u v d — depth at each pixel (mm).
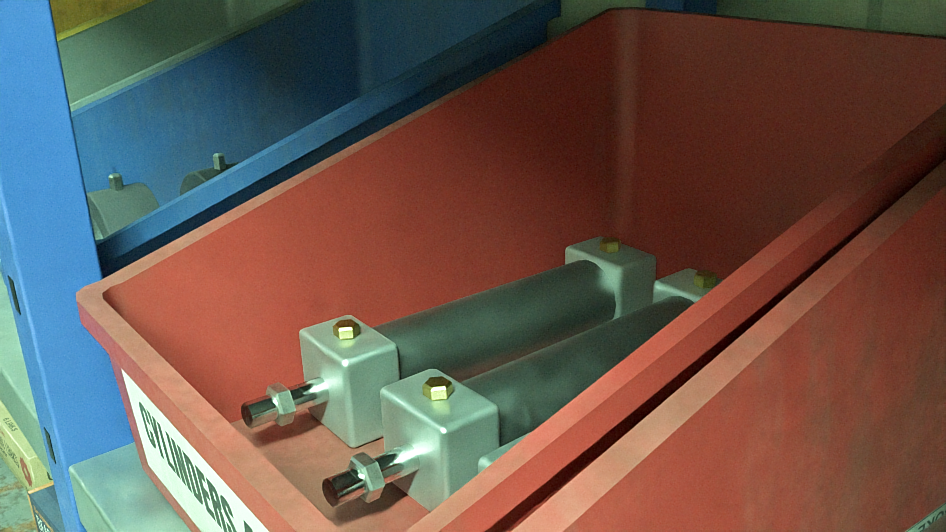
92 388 421
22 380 503
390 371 419
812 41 445
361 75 776
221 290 428
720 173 507
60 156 385
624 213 570
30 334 399
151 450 382
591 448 269
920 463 344
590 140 544
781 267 291
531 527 228
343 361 405
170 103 682
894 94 418
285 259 444
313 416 450
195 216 480
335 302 466
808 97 454
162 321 415
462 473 362
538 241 539
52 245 393
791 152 468
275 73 728
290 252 445
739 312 284
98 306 377
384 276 480
